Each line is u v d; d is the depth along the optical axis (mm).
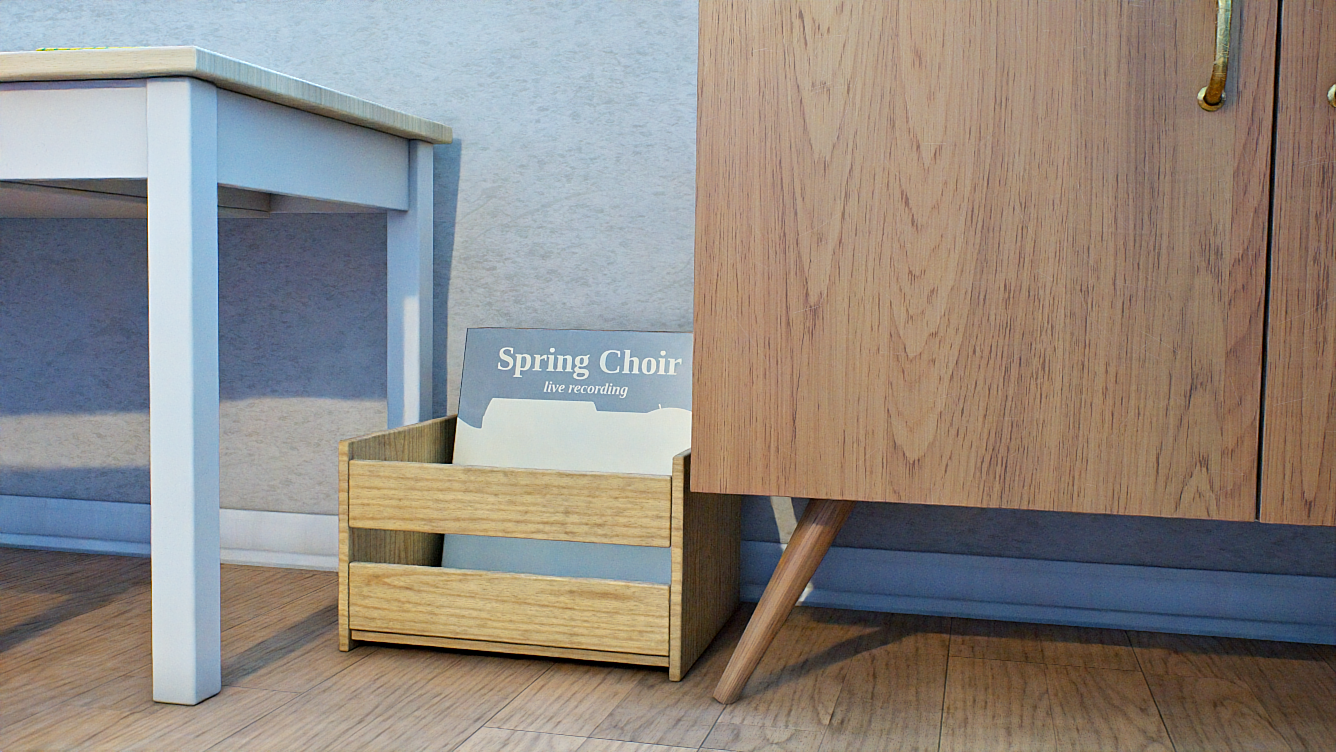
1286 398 1007
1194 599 1463
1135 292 1029
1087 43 1027
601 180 1615
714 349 1115
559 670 1280
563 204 1629
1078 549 1502
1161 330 1026
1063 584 1497
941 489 1075
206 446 1159
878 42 1067
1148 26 1016
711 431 1120
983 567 1521
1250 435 1015
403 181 1563
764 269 1100
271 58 1715
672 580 1242
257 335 1744
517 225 1646
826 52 1077
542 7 1621
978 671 1298
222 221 1747
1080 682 1266
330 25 1692
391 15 1671
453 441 1581
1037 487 1056
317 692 1200
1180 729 1132
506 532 1281
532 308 1647
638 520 1247
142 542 1789
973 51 1049
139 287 1784
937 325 1068
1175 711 1182
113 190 1345
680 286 1599
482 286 1662
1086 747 1084
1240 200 1007
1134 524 1485
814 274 1090
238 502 1766
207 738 1074
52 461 1834
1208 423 1022
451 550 1516
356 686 1219
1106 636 1439
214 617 1179
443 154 1664
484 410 1543
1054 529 1507
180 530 1145
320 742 1069
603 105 1609
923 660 1334
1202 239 1015
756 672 1283
